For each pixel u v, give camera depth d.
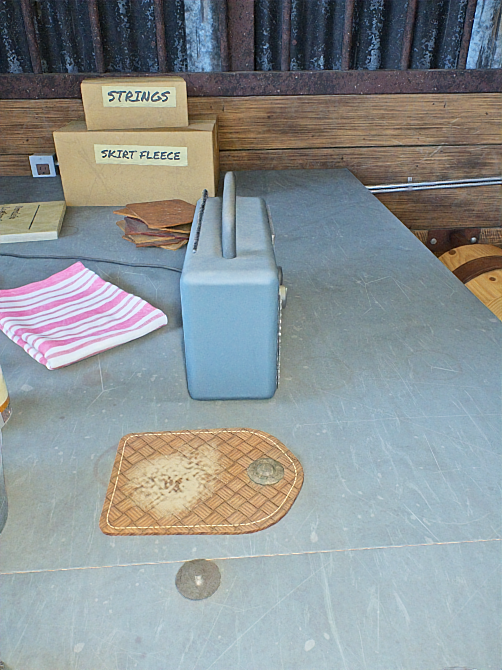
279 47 1.451
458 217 1.647
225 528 0.425
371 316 0.742
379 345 0.675
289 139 1.492
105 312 0.732
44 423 0.545
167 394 0.587
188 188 1.184
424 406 0.567
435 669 0.335
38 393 0.590
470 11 1.379
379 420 0.547
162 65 1.386
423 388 0.595
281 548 0.414
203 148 1.140
